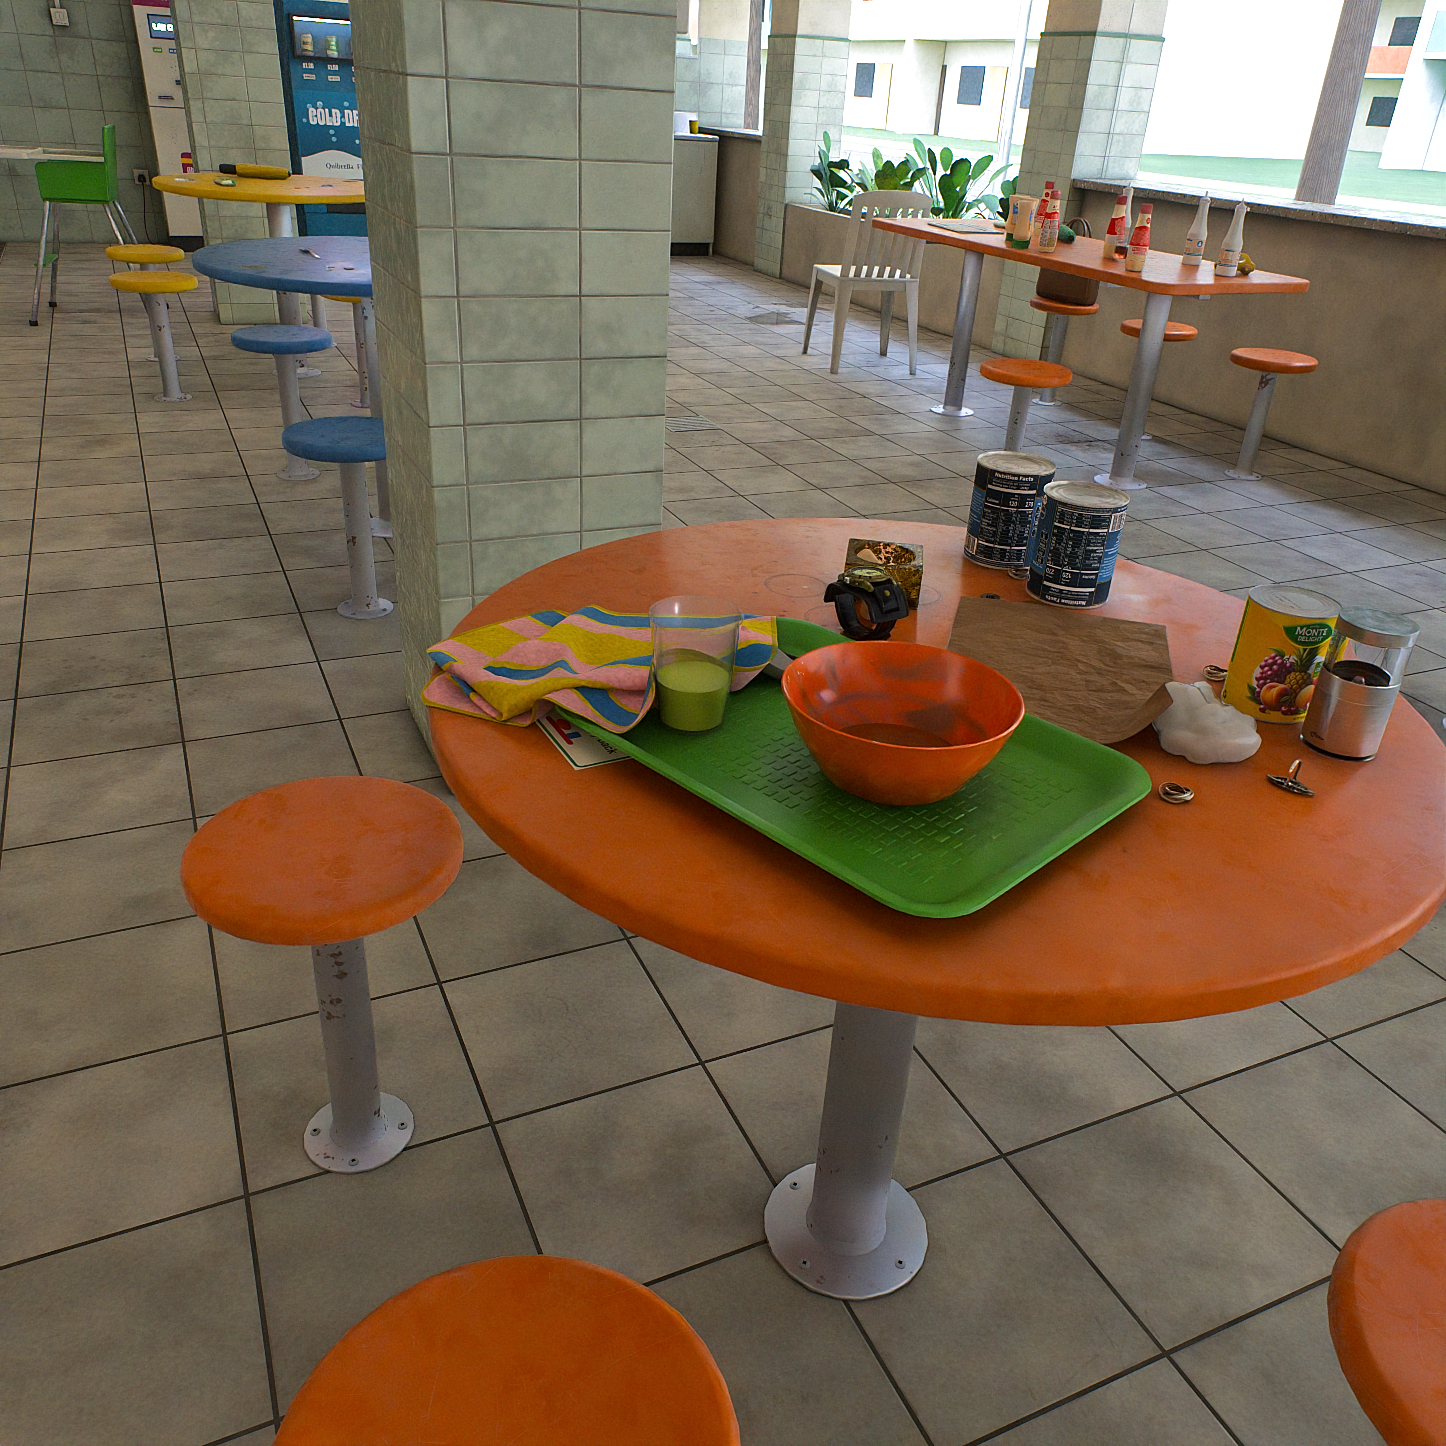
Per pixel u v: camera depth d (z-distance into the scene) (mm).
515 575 2144
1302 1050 1803
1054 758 970
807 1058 1725
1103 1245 1474
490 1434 780
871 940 760
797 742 972
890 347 6615
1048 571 1277
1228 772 982
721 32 9306
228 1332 1310
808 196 8534
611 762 937
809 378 5789
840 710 961
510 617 1176
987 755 850
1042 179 6106
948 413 5277
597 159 1889
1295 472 4747
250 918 1227
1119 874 842
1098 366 6082
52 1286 1348
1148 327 4194
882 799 873
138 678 2643
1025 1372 1321
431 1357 822
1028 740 986
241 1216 1440
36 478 3796
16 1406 1230
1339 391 4887
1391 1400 837
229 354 5501
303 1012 1750
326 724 2509
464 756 933
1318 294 4908
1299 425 5078
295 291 2871
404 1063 1672
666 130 1914
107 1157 1506
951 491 4260
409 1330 837
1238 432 5293
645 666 1031
